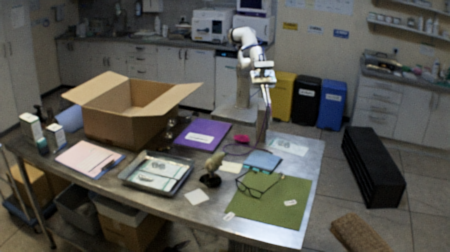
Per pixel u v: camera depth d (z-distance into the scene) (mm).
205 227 1120
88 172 1356
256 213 1167
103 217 1717
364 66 3177
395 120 3168
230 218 1144
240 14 3581
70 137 1641
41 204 2101
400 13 3136
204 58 3705
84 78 4575
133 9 4426
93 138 1620
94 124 1563
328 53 3705
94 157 1469
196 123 1790
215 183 1315
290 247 1015
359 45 3510
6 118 3347
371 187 2411
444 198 2483
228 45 3603
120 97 1884
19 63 3399
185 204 1210
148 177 1318
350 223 2189
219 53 3609
